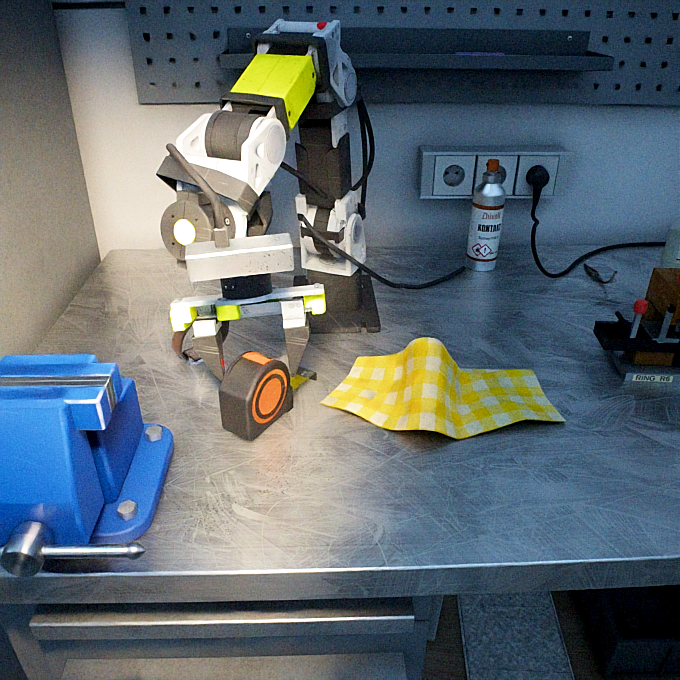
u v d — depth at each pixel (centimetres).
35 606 60.2
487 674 112.6
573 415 71.1
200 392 74.7
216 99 103.2
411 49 100.2
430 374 68.1
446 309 94.0
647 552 53.7
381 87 103.2
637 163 113.0
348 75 72.5
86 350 83.1
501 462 64.1
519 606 125.2
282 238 52.8
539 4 97.5
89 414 46.9
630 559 53.2
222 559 53.1
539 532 55.8
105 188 111.8
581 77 103.4
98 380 48.7
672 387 76.0
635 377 76.8
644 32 100.0
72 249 101.8
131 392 61.4
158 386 75.8
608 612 110.9
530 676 112.2
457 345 84.7
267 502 59.0
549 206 116.7
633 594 126.2
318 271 89.6
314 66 66.1
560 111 107.8
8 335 80.0
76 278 103.4
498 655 115.9
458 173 109.6
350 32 98.5
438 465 63.7
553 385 76.4
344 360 81.2
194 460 64.1
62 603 58.5
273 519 57.1
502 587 54.2
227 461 64.0
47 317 91.9
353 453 65.2
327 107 72.4
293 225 116.9
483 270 105.9
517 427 69.1
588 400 73.6
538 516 57.5
